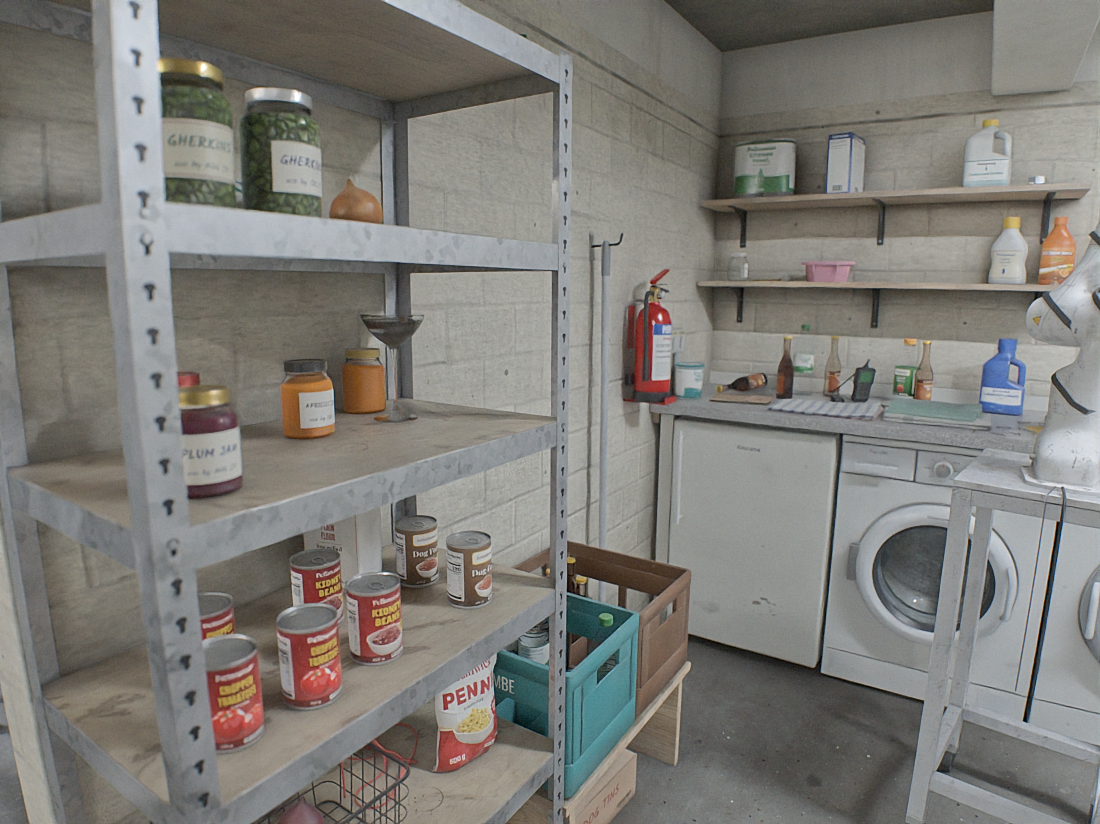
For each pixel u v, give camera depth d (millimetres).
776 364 2760
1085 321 1287
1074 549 1798
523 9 1581
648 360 2119
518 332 1694
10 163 771
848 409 2204
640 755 1862
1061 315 1333
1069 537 1802
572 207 1850
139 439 561
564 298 1106
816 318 2649
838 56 2468
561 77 1037
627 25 2014
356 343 1260
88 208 564
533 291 1732
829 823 1599
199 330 1000
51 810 870
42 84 789
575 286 1903
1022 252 2141
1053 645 1853
